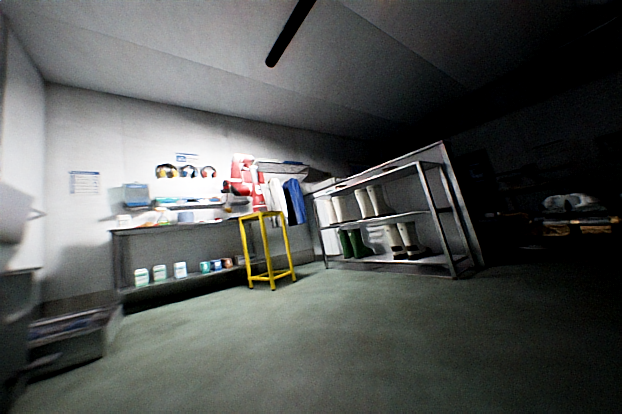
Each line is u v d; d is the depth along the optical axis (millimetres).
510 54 2833
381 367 702
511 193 2634
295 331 1054
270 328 1131
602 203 1591
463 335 813
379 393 597
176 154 2700
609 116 3684
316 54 2372
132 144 2477
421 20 2147
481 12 2157
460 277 1513
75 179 2127
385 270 2041
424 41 2412
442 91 3463
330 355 811
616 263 1325
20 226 684
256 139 3413
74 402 749
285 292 1800
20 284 853
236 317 1371
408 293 1349
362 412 544
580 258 1532
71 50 1935
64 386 858
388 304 1221
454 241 1820
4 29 1581
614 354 609
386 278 1774
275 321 1215
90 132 2297
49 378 938
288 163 3129
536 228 1907
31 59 1959
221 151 3041
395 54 2540
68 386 854
